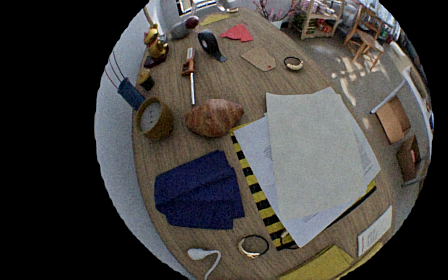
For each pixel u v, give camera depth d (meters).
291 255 0.196
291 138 0.296
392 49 2.313
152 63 0.363
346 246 0.195
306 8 1.320
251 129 0.301
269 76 0.364
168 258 0.137
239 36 0.434
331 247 0.189
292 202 0.243
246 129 0.300
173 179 0.219
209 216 0.211
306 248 0.203
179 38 0.449
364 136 0.308
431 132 0.403
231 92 0.338
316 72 0.382
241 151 0.282
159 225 0.196
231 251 0.197
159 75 0.362
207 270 0.160
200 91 0.337
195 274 0.138
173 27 0.387
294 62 0.393
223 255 0.190
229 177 0.243
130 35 0.257
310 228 0.210
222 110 0.263
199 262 0.169
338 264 0.160
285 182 0.260
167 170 0.254
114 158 0.174
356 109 1.254
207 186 0.225
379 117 1.204
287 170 0.269
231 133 0.296
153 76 0.362
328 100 0.341
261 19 0.510
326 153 0.285
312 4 1.111
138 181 0.231
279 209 0.234
